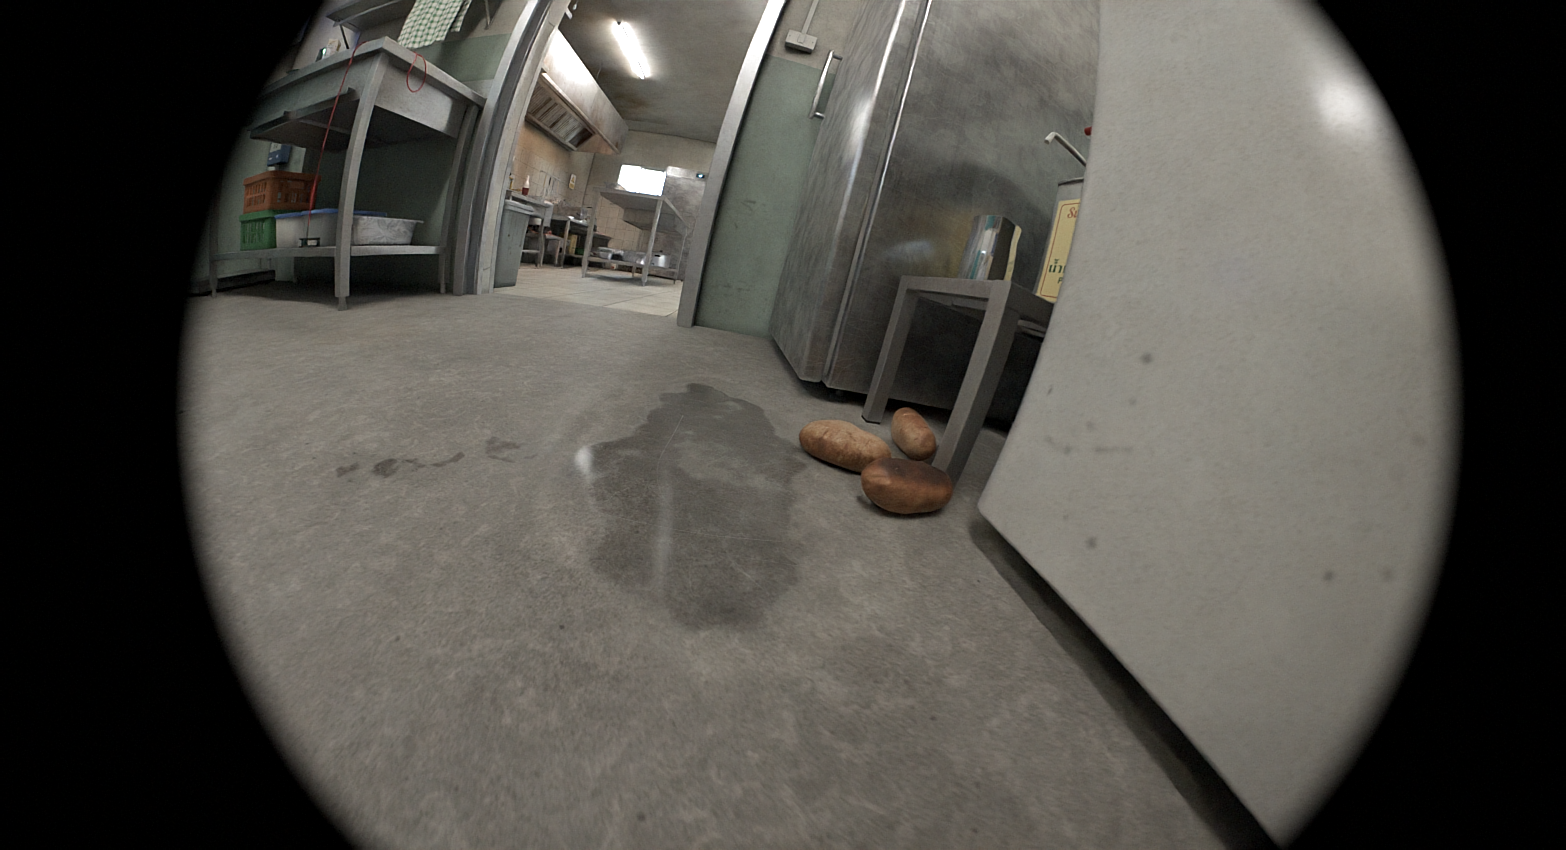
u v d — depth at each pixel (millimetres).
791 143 1146
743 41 2338
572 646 149
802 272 873
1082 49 529
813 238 816
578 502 267
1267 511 100
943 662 207
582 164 4523
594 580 201
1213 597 119
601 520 258
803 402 718
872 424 694
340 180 517
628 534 255
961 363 798
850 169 596
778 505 357
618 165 5001
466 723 78
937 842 87
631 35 2139
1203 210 142
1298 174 66
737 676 170
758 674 175
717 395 629
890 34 481
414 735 55
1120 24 154
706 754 120
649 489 320
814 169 1015
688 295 1207
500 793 59
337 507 119
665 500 312
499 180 925
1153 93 154
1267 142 79
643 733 120
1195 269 156
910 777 124
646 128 4738
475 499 214
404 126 486
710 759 118
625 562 227
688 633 189
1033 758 131
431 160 727
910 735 150
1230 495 126
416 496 181
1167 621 143
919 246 672
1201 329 155
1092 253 247
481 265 1001
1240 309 126
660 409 505
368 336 386
